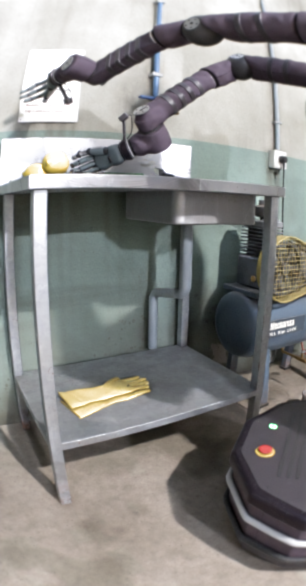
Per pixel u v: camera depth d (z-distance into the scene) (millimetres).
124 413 1110
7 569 631
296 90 1762
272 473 789
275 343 1545
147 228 1509
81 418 1069
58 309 1394
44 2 1008
